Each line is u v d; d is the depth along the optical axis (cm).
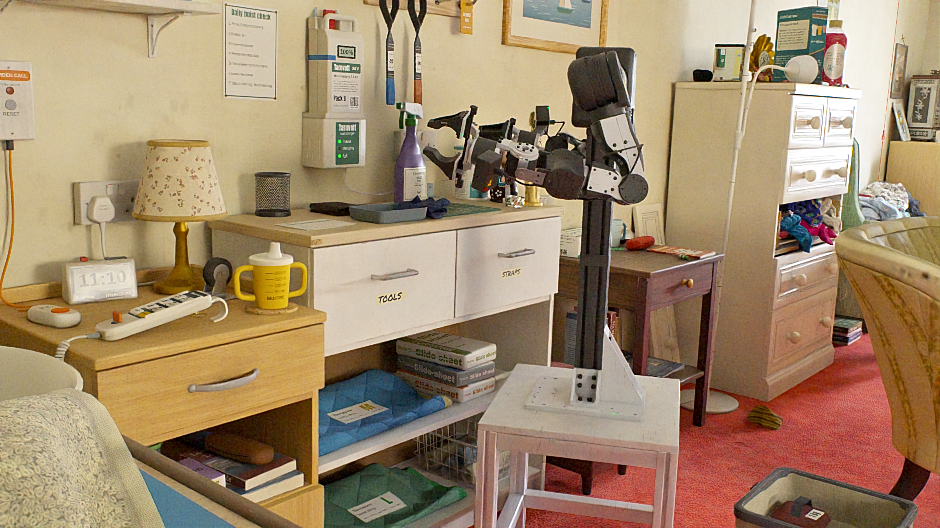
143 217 172.0
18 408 27.8
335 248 180.8
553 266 242.3
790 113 327.0
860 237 239.7
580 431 177.8
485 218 216.5
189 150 173.0
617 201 173.2
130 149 184.2
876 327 234.4
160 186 171.5
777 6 426.6
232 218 197.2
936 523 246.2
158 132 188.5
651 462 173.8
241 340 154.5
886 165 602.0
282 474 171.5
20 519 25.2
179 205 171.6
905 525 178.9
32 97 164.9
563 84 299.7
